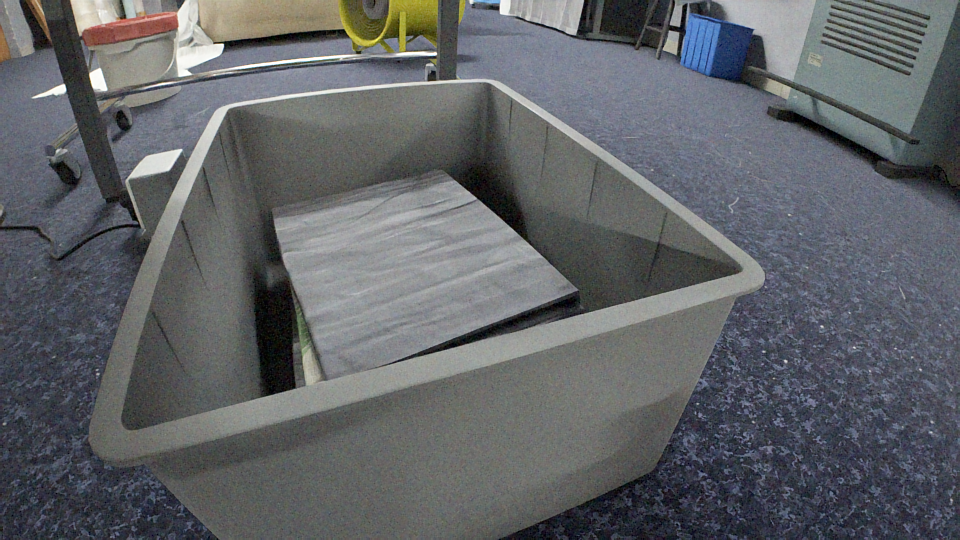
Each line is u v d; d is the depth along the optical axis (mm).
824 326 637
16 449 276
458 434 230
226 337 305
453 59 839
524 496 312
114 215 604
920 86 1248
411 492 241
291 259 377
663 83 1888
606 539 357
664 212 338
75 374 359
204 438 137
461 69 1620
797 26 2035
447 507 270
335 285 353
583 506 379
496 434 247
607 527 366
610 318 225
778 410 496
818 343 603
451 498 266
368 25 1678
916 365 597
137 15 3385
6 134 875
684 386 330
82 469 289
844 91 1504
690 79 2106
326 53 1766
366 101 513
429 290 367
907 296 755
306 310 324
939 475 442
